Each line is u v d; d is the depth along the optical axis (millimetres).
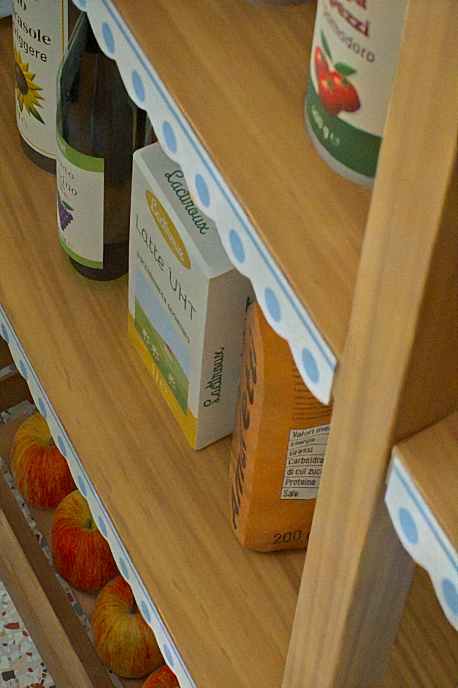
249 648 957
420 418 590
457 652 966
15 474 1464
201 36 697
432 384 577
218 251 910
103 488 1008
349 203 652
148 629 1362
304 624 734
